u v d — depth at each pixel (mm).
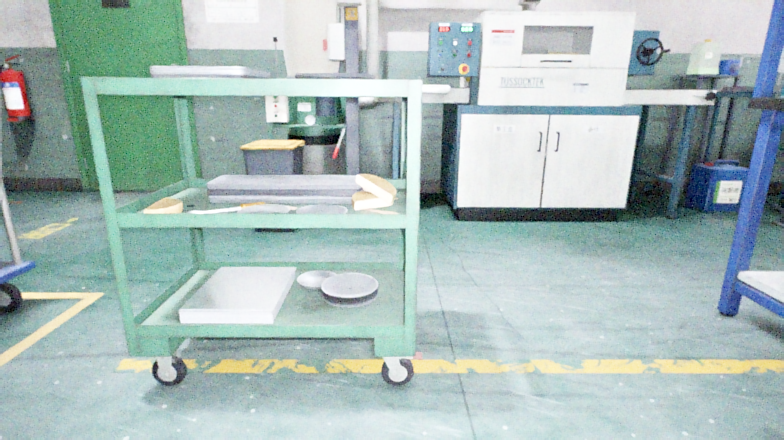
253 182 1438
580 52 3439
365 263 1676
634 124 2869
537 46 3473
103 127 3758
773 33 1524
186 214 1124
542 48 3346
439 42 2699
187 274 1580
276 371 1396
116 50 3592
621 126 2872
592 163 2936
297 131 3241
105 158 1080
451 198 3136
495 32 2725
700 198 3409
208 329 1214
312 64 3096
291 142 2812
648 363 1453
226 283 1465
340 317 1330
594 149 2911
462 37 2703
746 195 1659
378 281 1587
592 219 3103
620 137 2891
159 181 3890
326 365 1429
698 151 3822
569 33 3449
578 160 2930
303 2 2979
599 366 1435
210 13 3520
